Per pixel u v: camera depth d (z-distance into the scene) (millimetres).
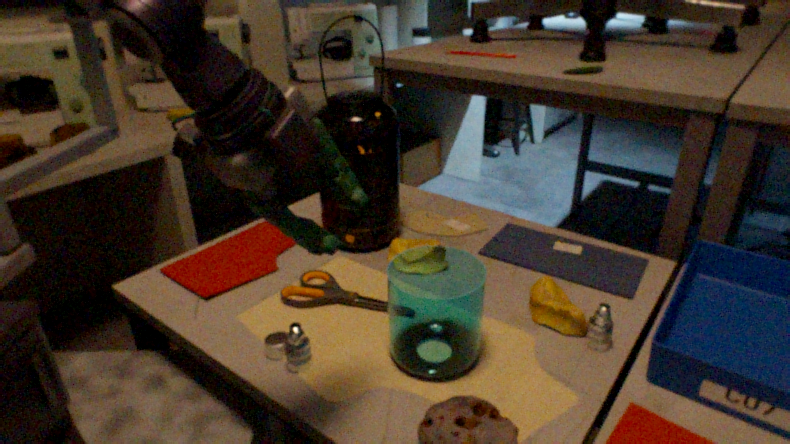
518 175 3211
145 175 1588
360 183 818
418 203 1063
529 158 3487
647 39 1341
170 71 350
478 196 2930
